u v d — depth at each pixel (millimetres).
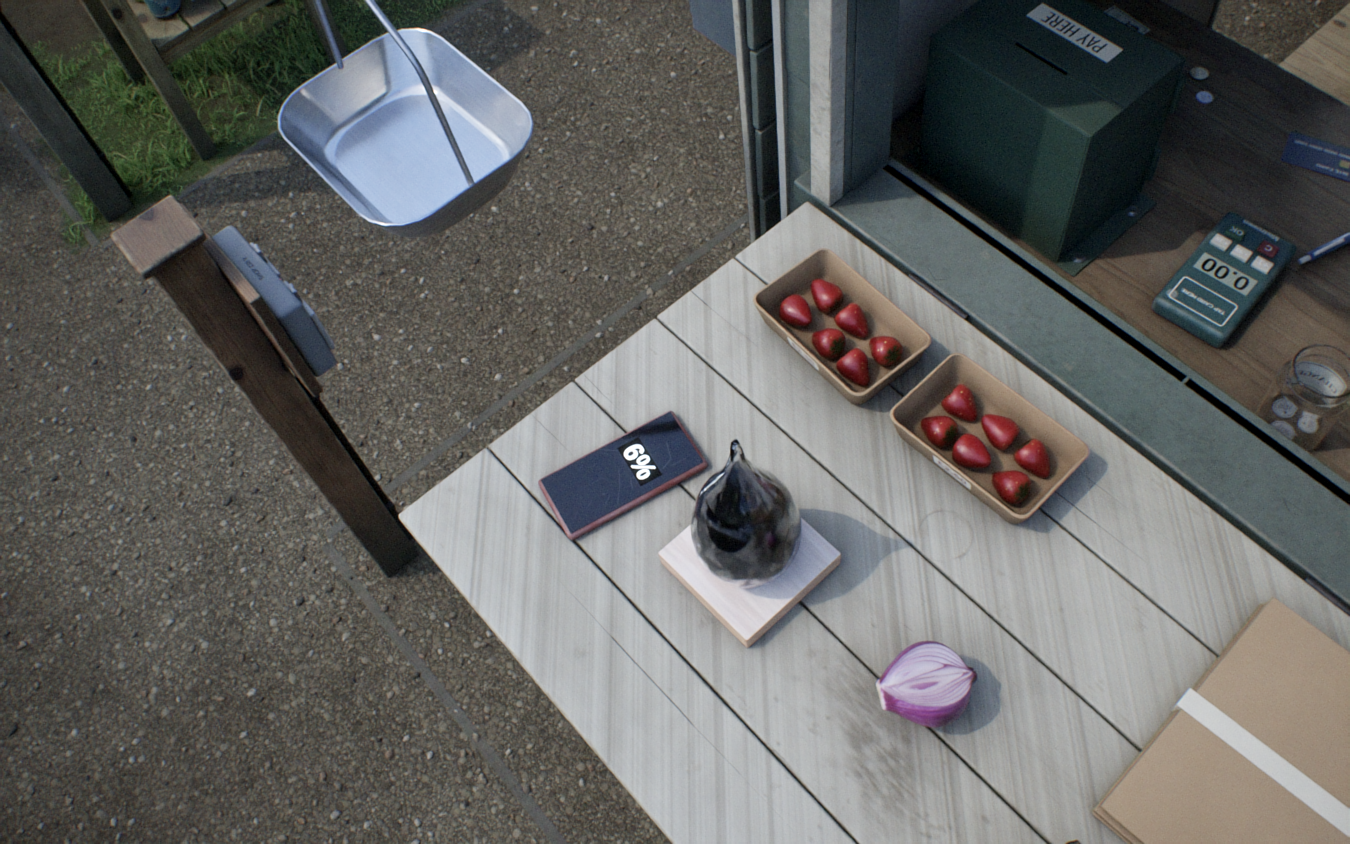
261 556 2284
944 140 1355
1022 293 1202
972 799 948
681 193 2652
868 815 950
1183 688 974
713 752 991
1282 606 982
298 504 2337
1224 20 2759
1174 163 1397
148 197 2838
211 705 2133
